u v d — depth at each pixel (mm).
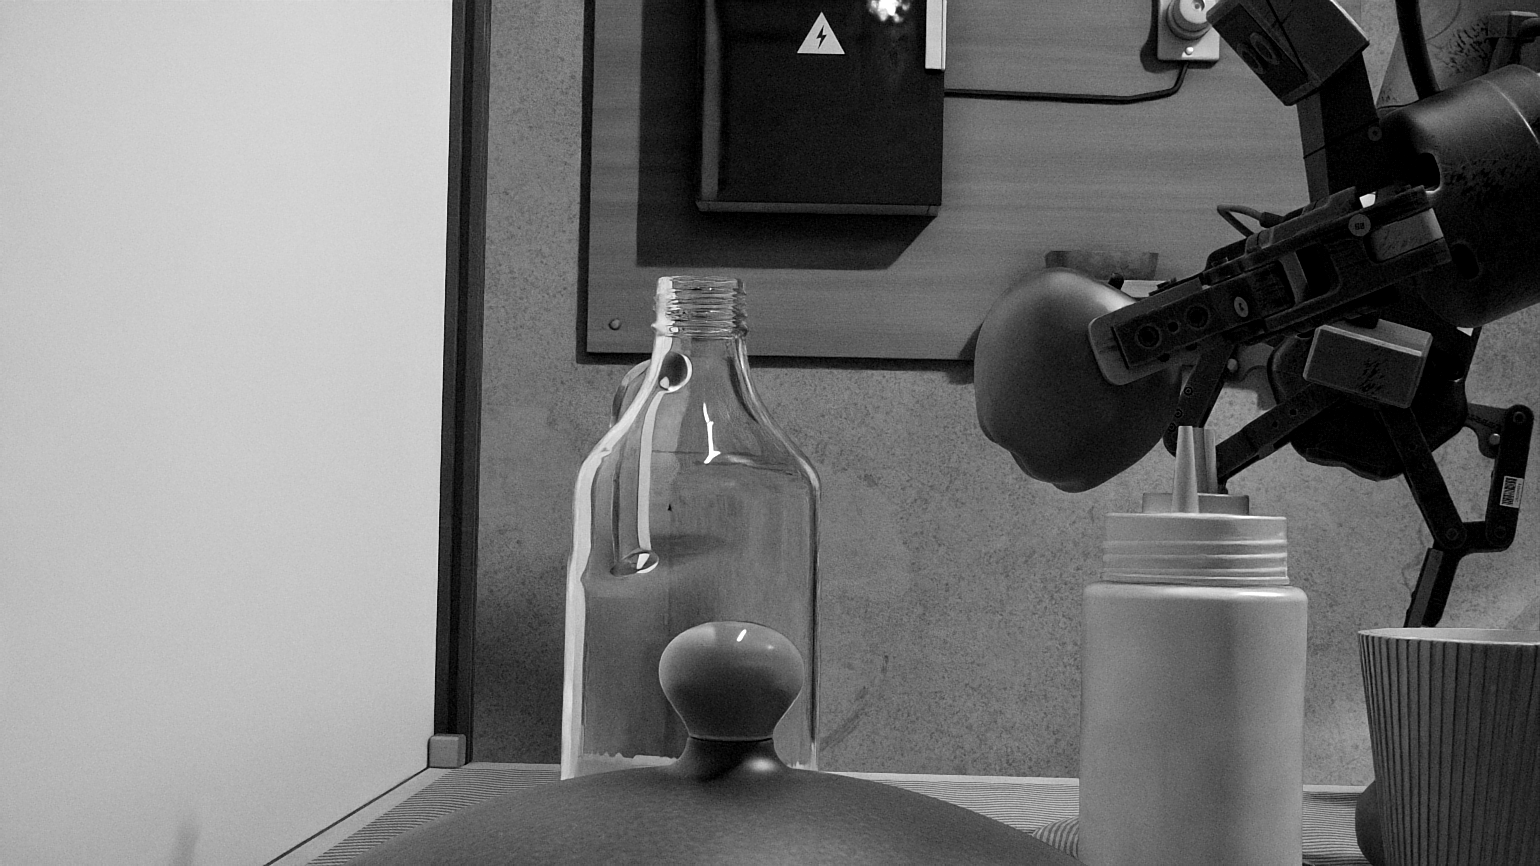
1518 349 2568
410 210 1312
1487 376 2568
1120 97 2561
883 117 2513
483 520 2596
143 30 832
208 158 915
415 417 1338
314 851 1068
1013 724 2574
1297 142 2563
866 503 2585
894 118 2513
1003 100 2573
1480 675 879
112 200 802
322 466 1115
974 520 2581
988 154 2572
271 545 1024
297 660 1075
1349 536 2568
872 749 2578
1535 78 776
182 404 888
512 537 2595
